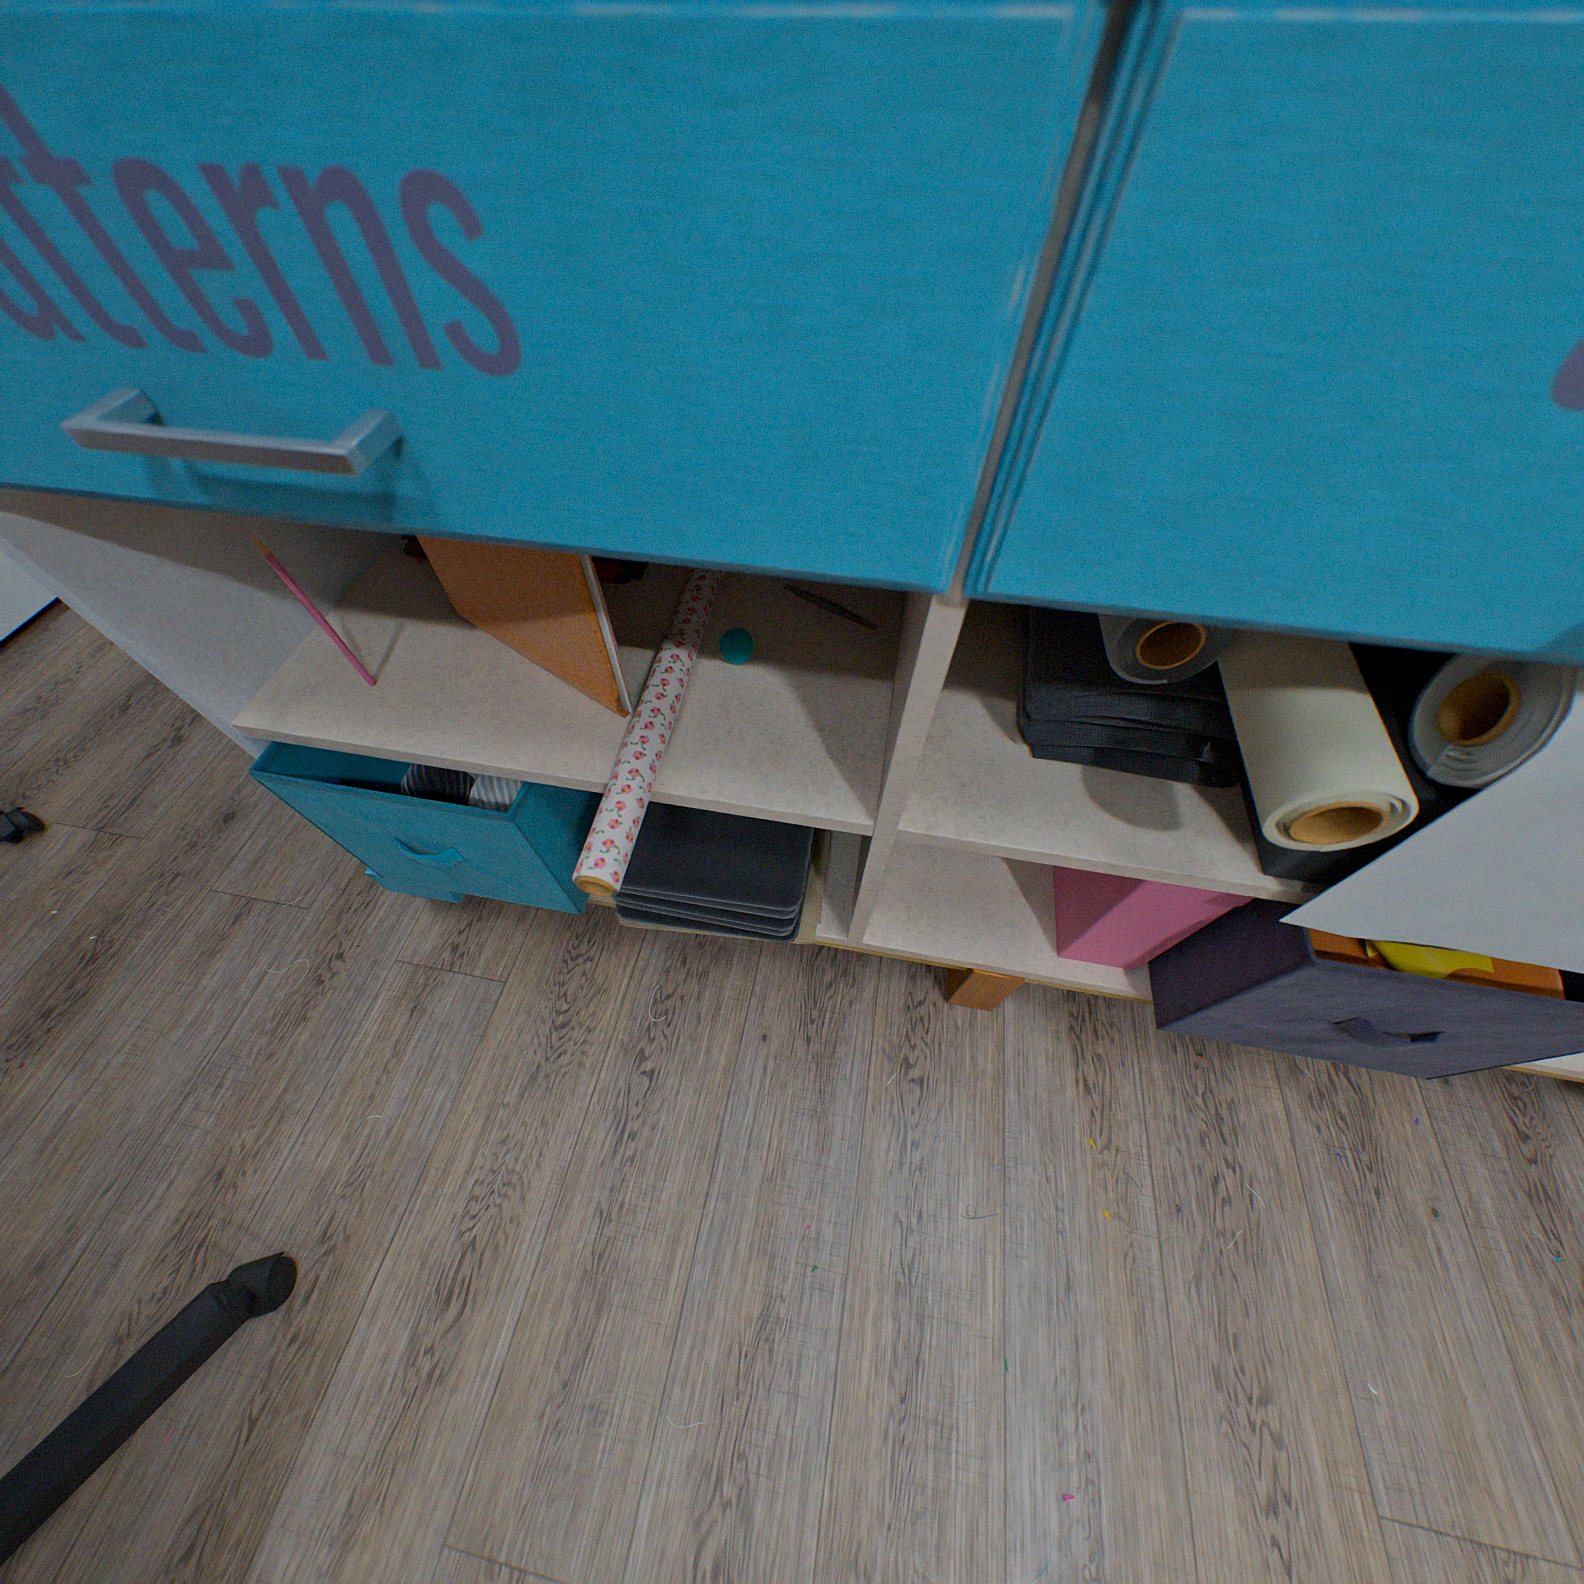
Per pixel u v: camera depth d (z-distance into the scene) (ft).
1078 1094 2.585
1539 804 1.102
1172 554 0.812
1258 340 0.614
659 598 2.187
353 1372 2.133
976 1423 2.044
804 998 2.817
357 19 0.548
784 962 2.910
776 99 0.540
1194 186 0.536
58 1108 2.602
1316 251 0.555
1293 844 1.246
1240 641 1.386
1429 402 0.629
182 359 0.849
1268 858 1.551
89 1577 1.882
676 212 0.617
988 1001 2.659
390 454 0.911
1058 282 0.624
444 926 3.030
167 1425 2.065
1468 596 0.784
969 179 0.559
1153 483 0.743
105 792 3.499
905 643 1.618
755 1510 1.942
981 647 2.031
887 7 0.490
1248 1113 2.538
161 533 1.632
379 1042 2.733
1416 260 0.548
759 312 0.675
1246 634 1.377
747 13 0.504
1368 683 1.387
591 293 0.690
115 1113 2.589
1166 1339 2.154
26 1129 2.560
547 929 3.015
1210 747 1.669
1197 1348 2.141
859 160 0.562
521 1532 1.923
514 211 0.642
